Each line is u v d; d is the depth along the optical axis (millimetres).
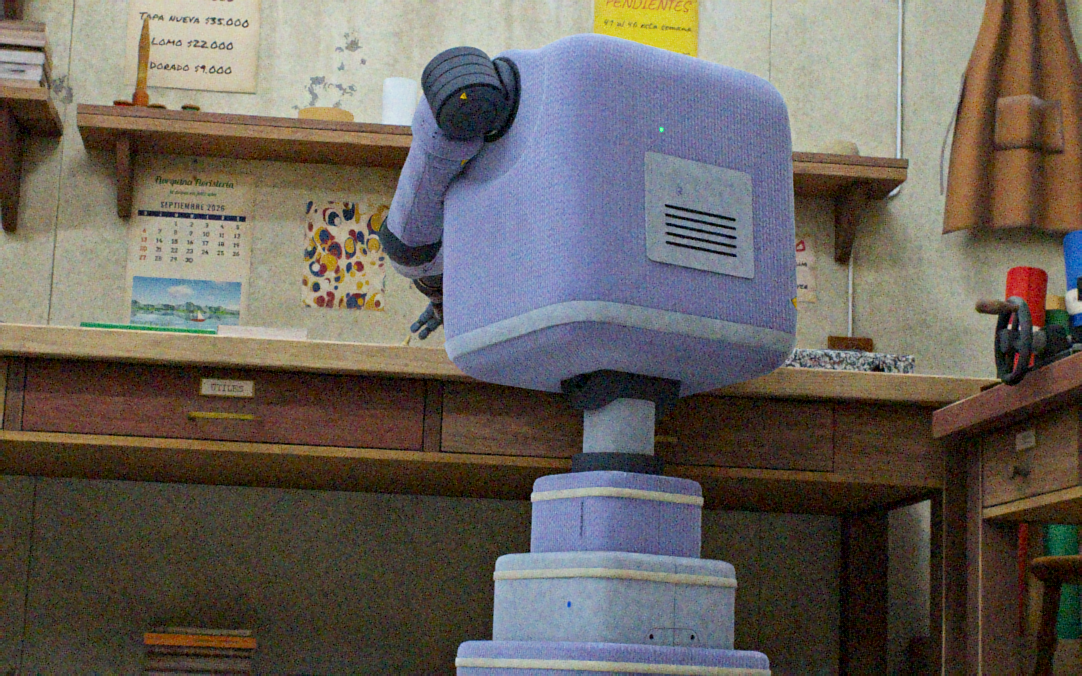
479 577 3870
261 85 3979
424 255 3125
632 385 2907
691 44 4083
